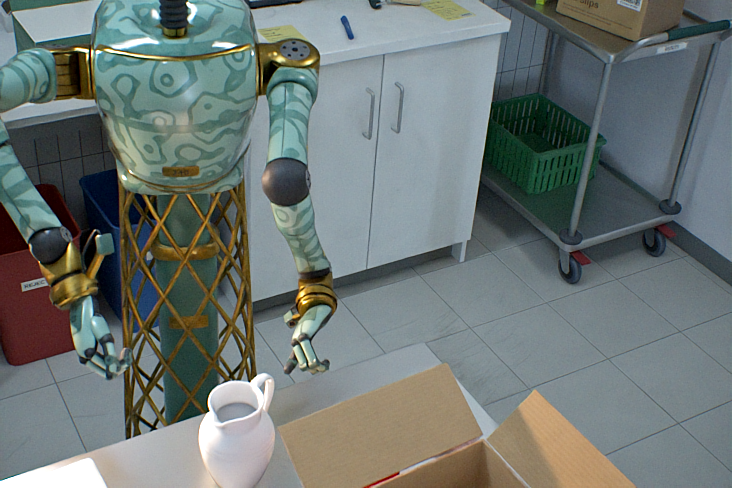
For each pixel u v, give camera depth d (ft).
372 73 8.974
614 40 9.725
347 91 8.940
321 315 5.045
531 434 4.283
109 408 8.901
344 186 9.526
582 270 11.106
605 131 12.267
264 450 4.480
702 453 8.912
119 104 5.020
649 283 10.984
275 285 9.762
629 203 11.387
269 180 4.746
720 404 9.456
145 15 5.161
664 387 9.601
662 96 11.295
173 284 5.821
